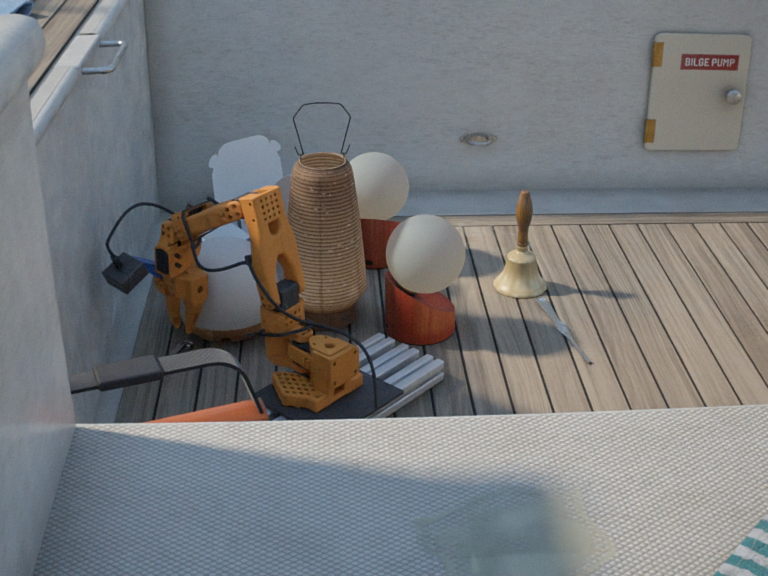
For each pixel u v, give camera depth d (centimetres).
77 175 135.6
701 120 202.7
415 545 57.1
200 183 203.9
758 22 195.3
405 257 152.5
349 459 63.6
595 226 193.9
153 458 63.3
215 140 200.2
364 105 198.8
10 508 51.2
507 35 194.3
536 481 61.8
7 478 50.9
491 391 147.8
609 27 194.5
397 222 176.7
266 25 191.1
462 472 62.5
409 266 152.5
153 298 169.7
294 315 139.7
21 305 54.5
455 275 154.9
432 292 156.3
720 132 204.0
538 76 198.1
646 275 177.7
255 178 179.1
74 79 129.0
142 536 57.3
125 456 63.5
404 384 143.7
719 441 65.1
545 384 149.6
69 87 126.4
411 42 194.0
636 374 151.6
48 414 59.3
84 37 142.6
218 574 54.9
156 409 143.5
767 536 56.7
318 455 63.9
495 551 56.6
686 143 204.7
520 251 170.5
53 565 55.1
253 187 179.2
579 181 208.0
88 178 142.1
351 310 162.2
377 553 56.5
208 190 204.6
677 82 199.0
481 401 145.7
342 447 64.6
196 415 88.3
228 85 195.6
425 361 148.8
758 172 209.2
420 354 156.1
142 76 186.4
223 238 157.8
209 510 59.3
